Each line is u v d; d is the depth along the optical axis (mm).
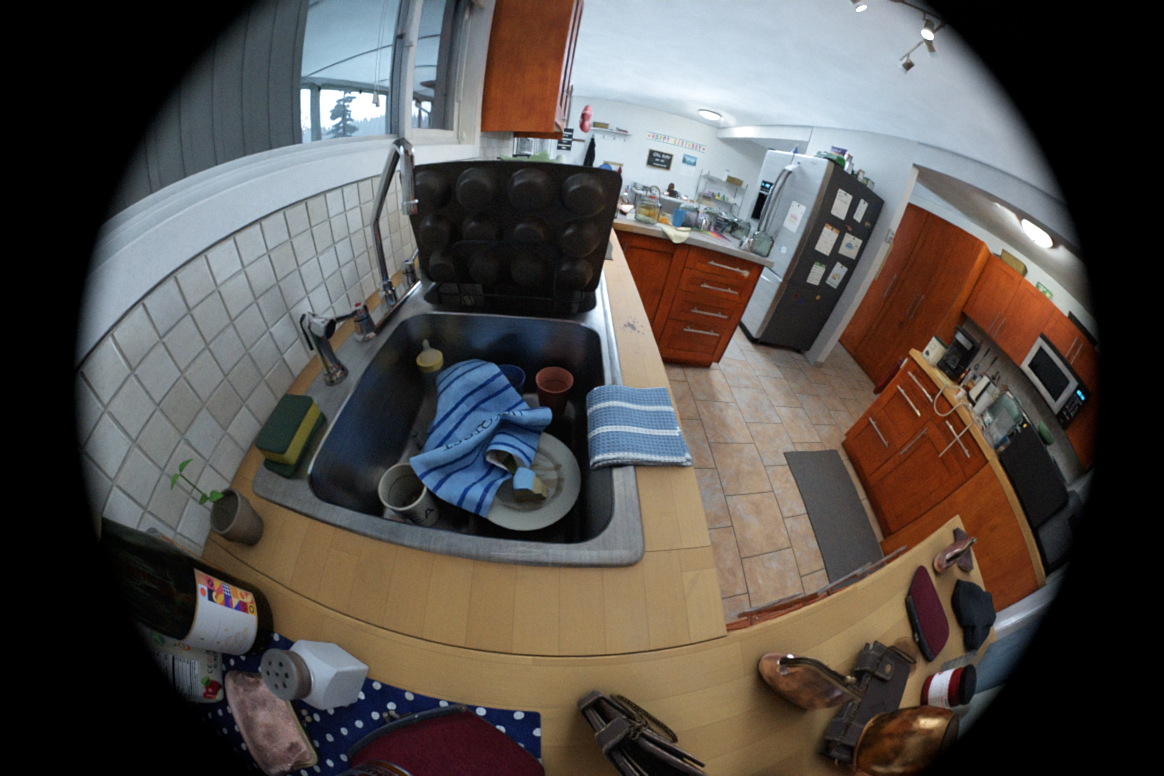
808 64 804
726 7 582
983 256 893
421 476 377
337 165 316
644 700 163
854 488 1410
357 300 513
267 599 136
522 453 459
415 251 586
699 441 1584
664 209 5244
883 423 1291
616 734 79
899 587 216
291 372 341
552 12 555
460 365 543
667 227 1403
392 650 159
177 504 99
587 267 561
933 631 133
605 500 344
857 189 1338
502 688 160
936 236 1368
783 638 200
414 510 362
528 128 963
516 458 475
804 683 127
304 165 243
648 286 1576
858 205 1427
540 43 670
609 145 4343
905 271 1878
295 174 233
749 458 1533
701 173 4618
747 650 195
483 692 154
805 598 320
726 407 1818
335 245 399
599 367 496
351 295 487
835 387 2252
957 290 1254
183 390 128
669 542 286
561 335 582
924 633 140
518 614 215
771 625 213
